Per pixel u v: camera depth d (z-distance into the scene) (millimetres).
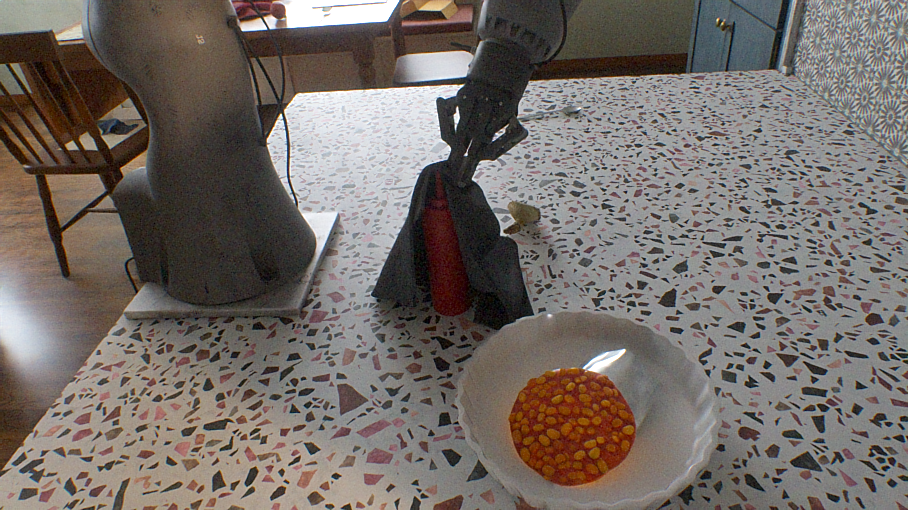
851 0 1232
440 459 634
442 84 2435
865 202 990
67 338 1941
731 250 905
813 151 1154
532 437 619
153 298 881
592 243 946
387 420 682
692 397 664
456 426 668
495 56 710
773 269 860
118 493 624
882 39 1133
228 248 835
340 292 886
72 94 1782
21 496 628
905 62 1069
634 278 866
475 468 622
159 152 762
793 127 1249
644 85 1510
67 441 686
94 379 768
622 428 607
